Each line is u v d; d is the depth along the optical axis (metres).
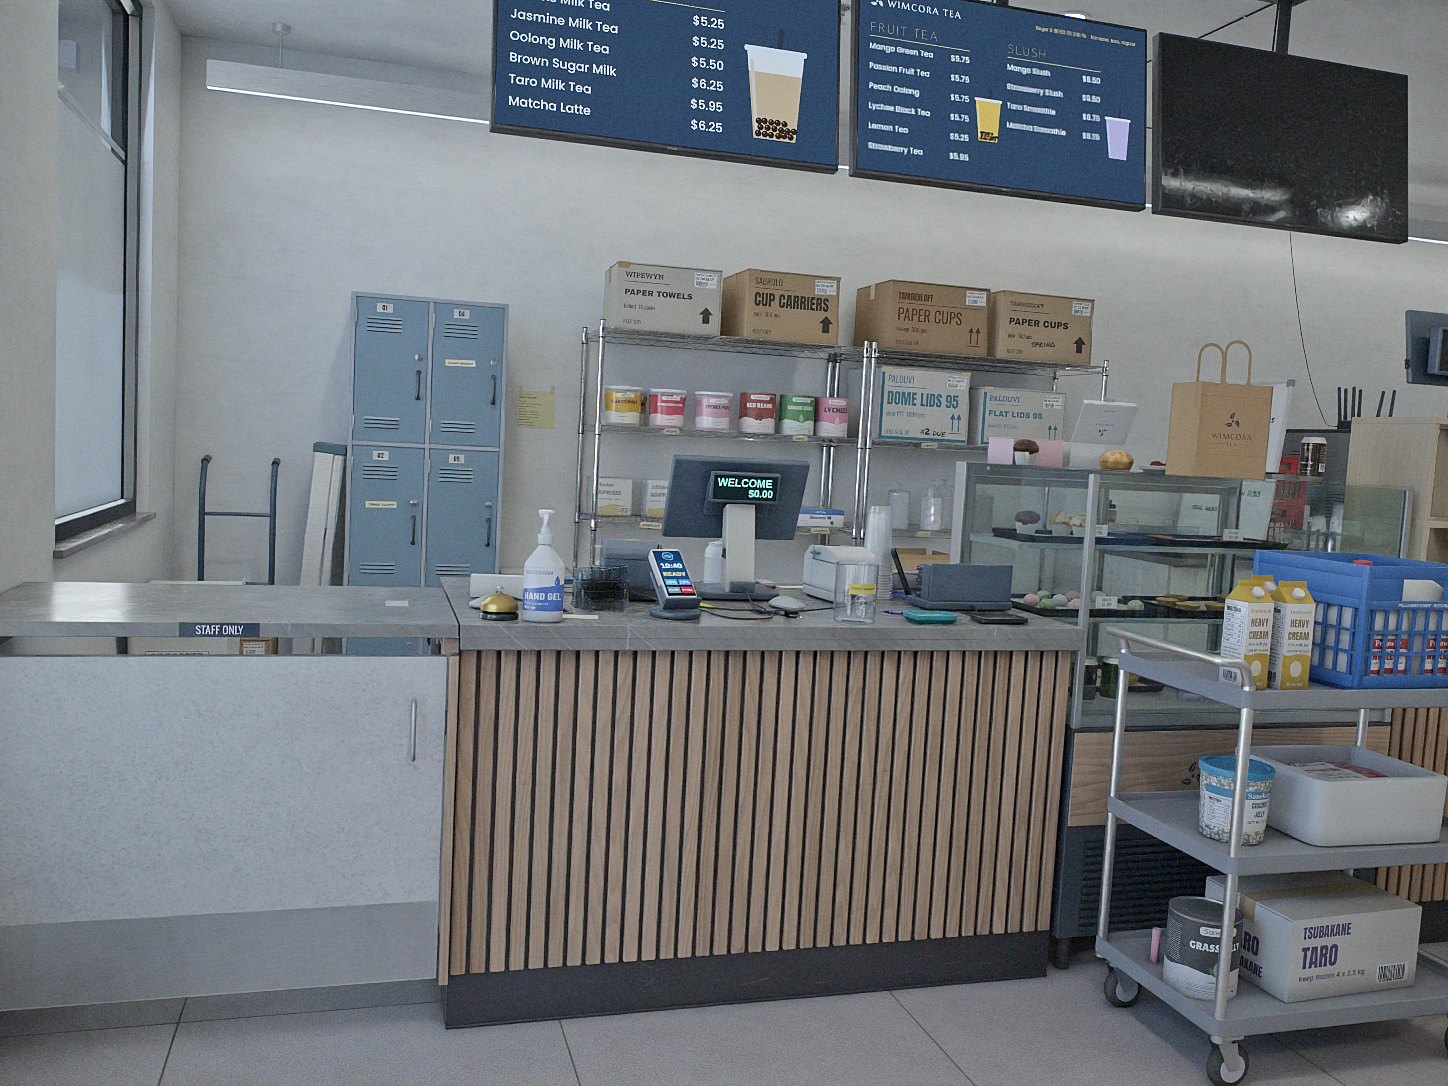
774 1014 2.762
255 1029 2.570
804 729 2.780
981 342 5.418
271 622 2.396
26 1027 2.528
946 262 5.816
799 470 3.167
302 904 2.488
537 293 5.277
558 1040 2.591
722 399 5.117
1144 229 6.109
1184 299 6.215
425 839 2.547
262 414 5.003
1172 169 3.647
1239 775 2.439
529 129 3.084
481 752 2.572
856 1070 2.532
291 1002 2.697
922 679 2.855
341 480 5.042
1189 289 6.218
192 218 4.858
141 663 2.356
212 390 4.940
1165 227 6.143
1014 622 2.922
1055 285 5.995
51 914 2.353
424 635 2.479
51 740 2.324
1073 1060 2.623
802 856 2.825
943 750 2.893
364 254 5.058
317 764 2.470
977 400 5.525
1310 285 6.429
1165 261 6.162
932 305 5.332
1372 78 3.879
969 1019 2.788
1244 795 2.442
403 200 5.081
